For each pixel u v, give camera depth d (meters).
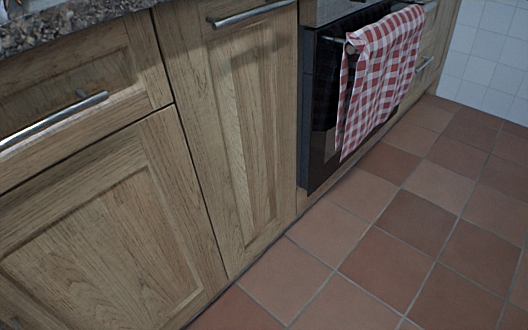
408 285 0.936
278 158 0.747
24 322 0.403
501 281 0.907
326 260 1.028
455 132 1.520
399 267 0.987
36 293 0.411
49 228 0.391
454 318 0.840
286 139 0.735
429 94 1.821
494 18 1.373
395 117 1.349
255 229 0.817
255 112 0.605
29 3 0.294
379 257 1.021
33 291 0.406
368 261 1.013
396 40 0.677
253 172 0.692
